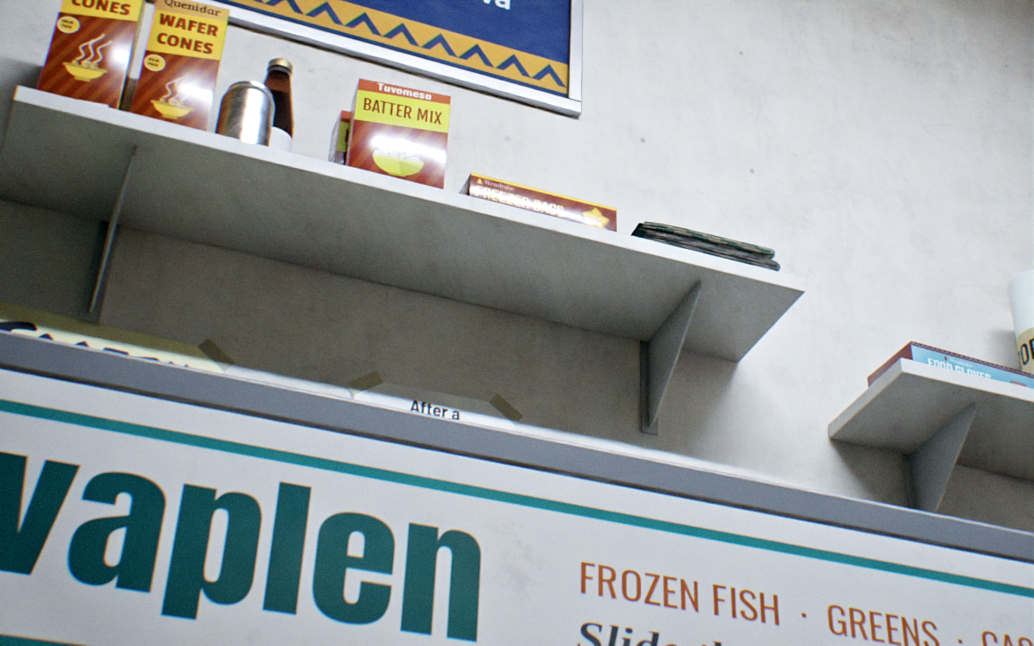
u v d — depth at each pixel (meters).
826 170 2.606
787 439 2.265
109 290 1.966
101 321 1.939
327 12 2.352
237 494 1.160
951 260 2.608
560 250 2.077
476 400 2.091
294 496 1.177
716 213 2.453
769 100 2.644
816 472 2.254
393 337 2.095
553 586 1.223
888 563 1.363
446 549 1.204
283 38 2.299
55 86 1.893
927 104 2.805
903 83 2.810
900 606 1.344
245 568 1.132
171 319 1.979
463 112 2.359
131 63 2.032
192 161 1.920
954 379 2.183
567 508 1.265
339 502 1.190
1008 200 2.750
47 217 1.987
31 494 1.100
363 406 1.243
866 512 1.384
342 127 2.132
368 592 1.159
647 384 2.212
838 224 2.548
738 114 2.596
